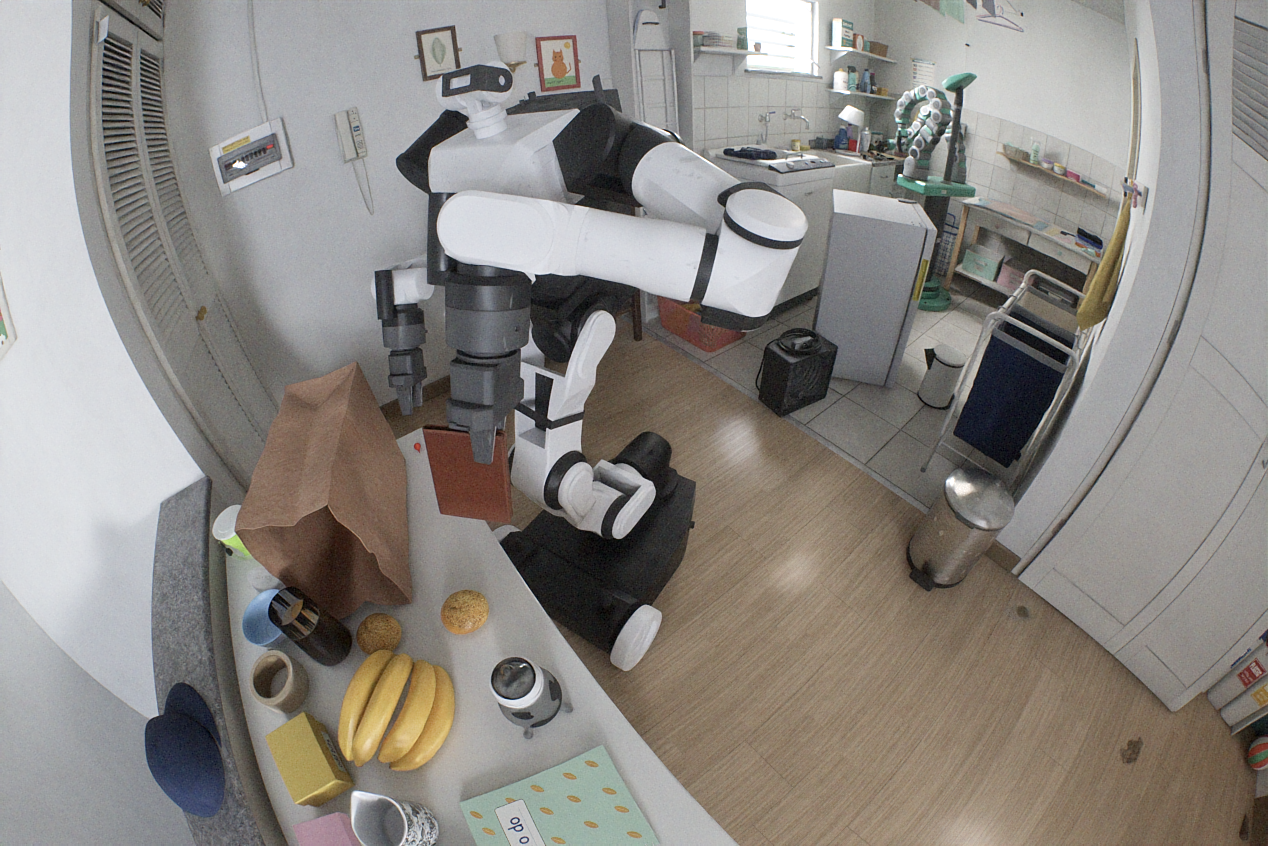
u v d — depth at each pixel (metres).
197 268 1.140
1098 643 1.008
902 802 0.845
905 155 2.994
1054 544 1.126
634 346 2.576
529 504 1.756
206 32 0.777
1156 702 0.686
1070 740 0.791
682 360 2.445
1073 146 2.008
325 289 1.716
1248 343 0.356
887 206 1.852
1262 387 0.321
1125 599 0.895
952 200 3.106
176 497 0.758
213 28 0.789
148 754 0.259
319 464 0.554
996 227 2.472
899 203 1.911
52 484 0.474
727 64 2.288
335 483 0.531
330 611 0.640
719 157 2.401
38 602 0.408
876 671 1.161
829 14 2.452
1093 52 1.358
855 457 1.837
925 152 2.257
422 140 0.717
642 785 0.458
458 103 0.568
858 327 2.030
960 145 2.329
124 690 0.726
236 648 0.566
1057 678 0.978
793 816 0.880
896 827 0.792
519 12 1.536
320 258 1.637
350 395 0.674
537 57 1.709
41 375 0.397
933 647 1.183
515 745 0.499
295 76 1.171
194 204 1.164
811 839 0.821
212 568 0.673
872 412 2.046
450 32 1.431
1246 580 0.360
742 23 2.166
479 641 0.615
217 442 0.925
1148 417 0.747
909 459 1.802
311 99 1.268
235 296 1.462
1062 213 2.359
